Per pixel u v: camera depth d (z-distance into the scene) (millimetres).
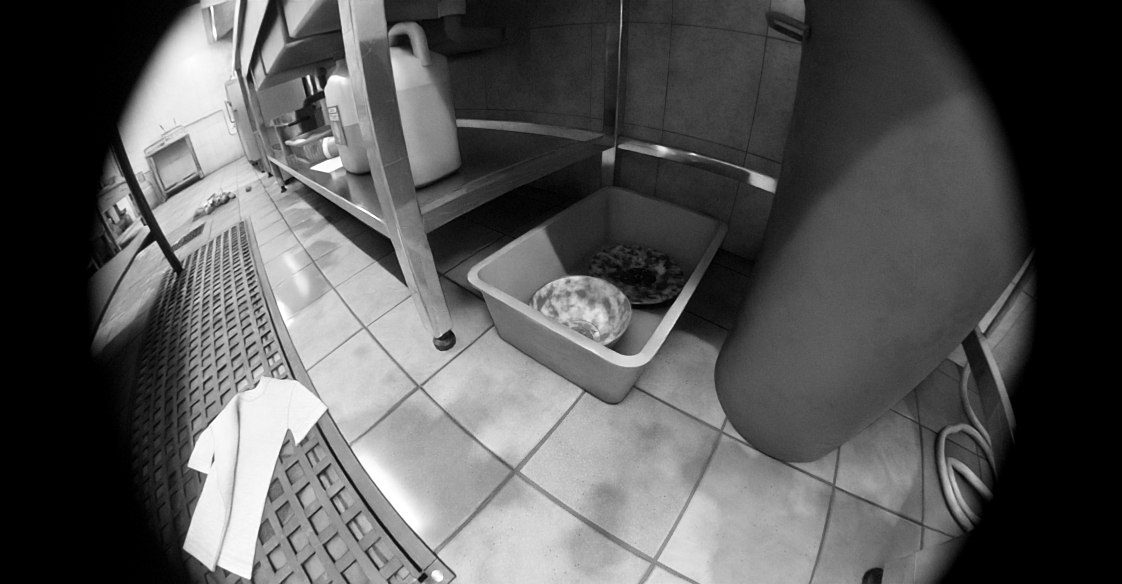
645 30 533
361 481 320
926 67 81
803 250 234
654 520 304
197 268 738
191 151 2437
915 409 345
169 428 300
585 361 385
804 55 187
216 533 201
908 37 82
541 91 782
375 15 202
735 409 376
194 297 612
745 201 627
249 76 846
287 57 532
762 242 327
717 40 464
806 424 278
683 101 587
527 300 565
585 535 295
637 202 656
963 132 79
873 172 148
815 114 186
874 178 148
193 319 537
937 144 98
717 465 348
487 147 603
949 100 78
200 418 337
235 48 691
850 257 187
